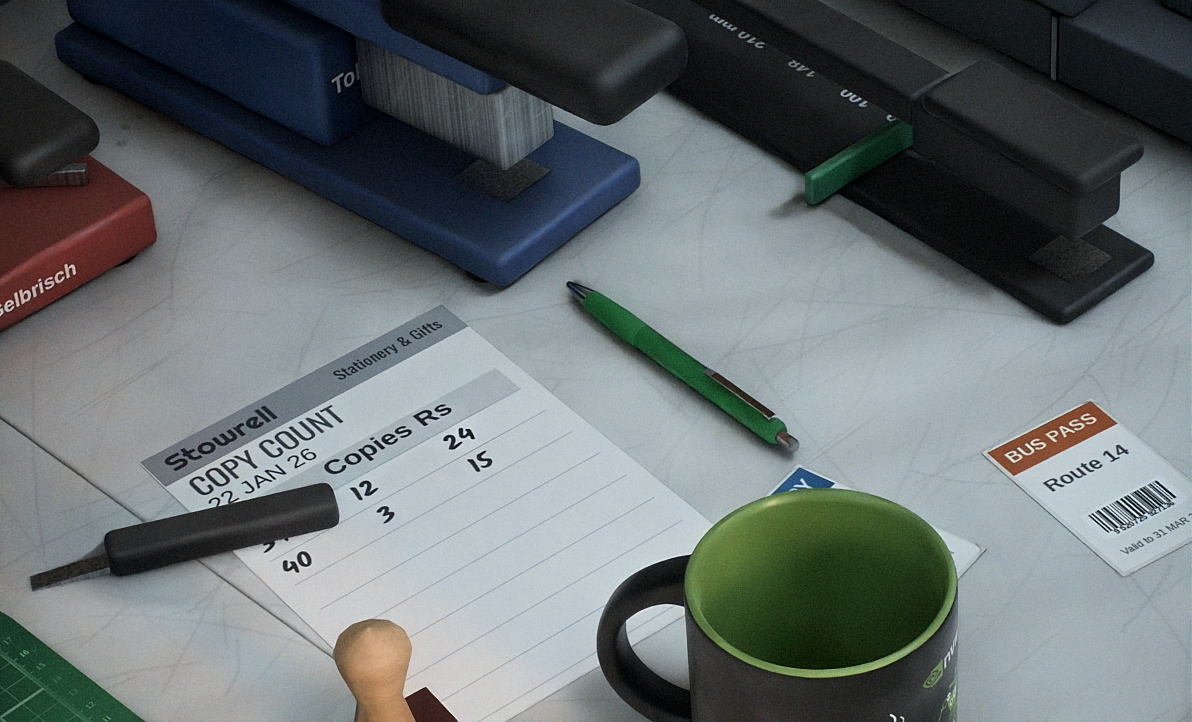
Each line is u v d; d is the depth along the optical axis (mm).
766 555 1215
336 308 1448
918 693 1156
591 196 1464
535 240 1445
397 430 1384
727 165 1506
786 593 1230
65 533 1351
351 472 1366
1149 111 1492
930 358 1397
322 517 1335
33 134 1360
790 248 1458
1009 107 1409
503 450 1370
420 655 1285
